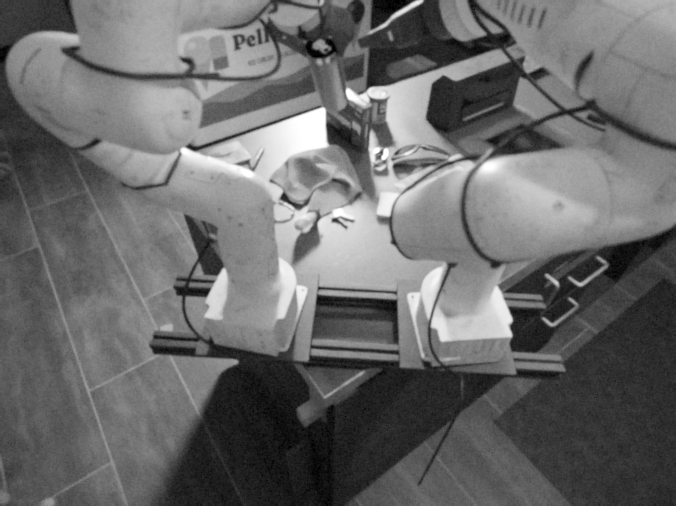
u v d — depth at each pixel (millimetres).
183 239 2166
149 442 1508
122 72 309
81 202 2337
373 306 781
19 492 1397
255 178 528
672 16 269
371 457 1106
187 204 536
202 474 1443
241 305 647
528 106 1284
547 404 1625
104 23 293
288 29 536
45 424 1543
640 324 1873
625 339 1821
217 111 2484
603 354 1772
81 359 1715
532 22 337
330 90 726
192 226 1139
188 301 1913
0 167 2401
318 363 702
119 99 322
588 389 1668
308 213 896
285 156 1093
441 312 646
